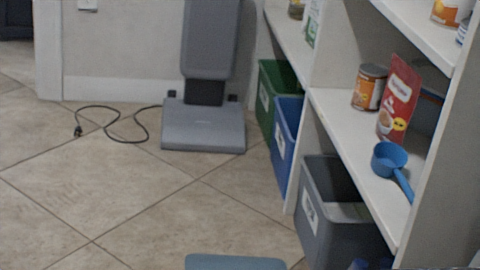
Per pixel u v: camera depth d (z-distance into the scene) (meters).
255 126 2.414
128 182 2.012
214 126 2.235
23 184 1.954
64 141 2.200
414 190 1.305
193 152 2.207
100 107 2.445
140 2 2.315
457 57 0.996
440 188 1.050
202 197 1.973
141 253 1.718
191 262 1.698
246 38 2.418
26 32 2.894
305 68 1.829
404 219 1.212
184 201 1.947
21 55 2.817
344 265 1.621
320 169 1.816
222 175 2.093
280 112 2.018
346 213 1.785
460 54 0.949
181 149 2.202
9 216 1.811
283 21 2.181
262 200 1.986
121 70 2.443
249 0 2.344
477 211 1.081
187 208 1.916
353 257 1.608
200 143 2.193
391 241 1.156
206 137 2.204
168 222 1.848
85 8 2.292
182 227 1.833
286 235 1.841
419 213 1.073
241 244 1.788
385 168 1.311
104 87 2.458
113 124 2.335
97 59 2.413
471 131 0.998
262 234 1.835
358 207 1.815
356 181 1.338
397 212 1.230
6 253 1.673
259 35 2.378
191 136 2.201
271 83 2.443
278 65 2.412
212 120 2.266
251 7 2.358
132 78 2.463
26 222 1.793
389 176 1.332
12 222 1.788
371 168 1.350
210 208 1.926
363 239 1.577
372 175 1.343
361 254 1.605
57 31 2.319
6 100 2.430
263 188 2.046
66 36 2.357
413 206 1.083
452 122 0.987
